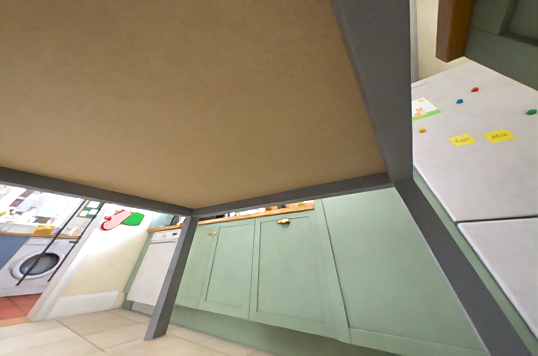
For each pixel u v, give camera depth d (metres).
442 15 0.251
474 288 0.311
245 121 0.324
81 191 0.591
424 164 0.898
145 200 0.737
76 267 1.616
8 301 1.981
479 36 0.239
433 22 1.295
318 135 0.361
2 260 2.255
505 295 0.594
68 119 0.319
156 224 2.292
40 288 2.392
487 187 0.724
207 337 1.081
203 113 0.306
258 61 0.225
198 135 0.361
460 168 0.809
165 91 0.266
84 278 1.638
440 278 0.688
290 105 0.290
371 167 0.487
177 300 1.334
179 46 0.209
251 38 0.202
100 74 0.241
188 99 0.279
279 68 0.233
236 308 1.059
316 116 0.312
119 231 1.974
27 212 3.009
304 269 0.987
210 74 0.241
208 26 0.191
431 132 0.971
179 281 0.719
